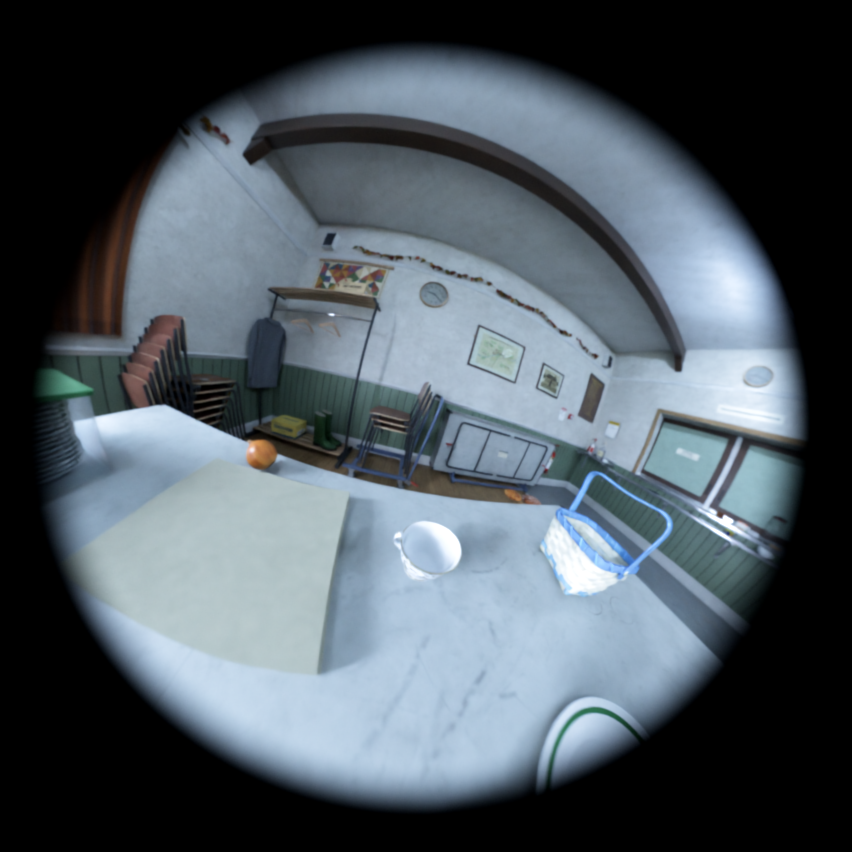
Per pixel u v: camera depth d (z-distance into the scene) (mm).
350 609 134
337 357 1745
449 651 105
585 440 2343
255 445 274
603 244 526
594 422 2251
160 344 274
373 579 185
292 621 84
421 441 2103
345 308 1581
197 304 516
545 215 641
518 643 109
